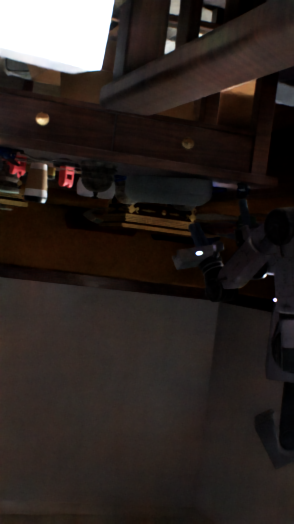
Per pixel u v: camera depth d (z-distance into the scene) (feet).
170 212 18.247
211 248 8.792
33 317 23.067
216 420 23.868
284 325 7.881
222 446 23.356
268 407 21.276
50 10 0.844
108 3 0.873
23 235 22.535
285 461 8.473
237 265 8.377
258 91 8.164
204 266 8.714
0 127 7.454
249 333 22.630
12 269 22.555
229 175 7.966
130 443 23.973
